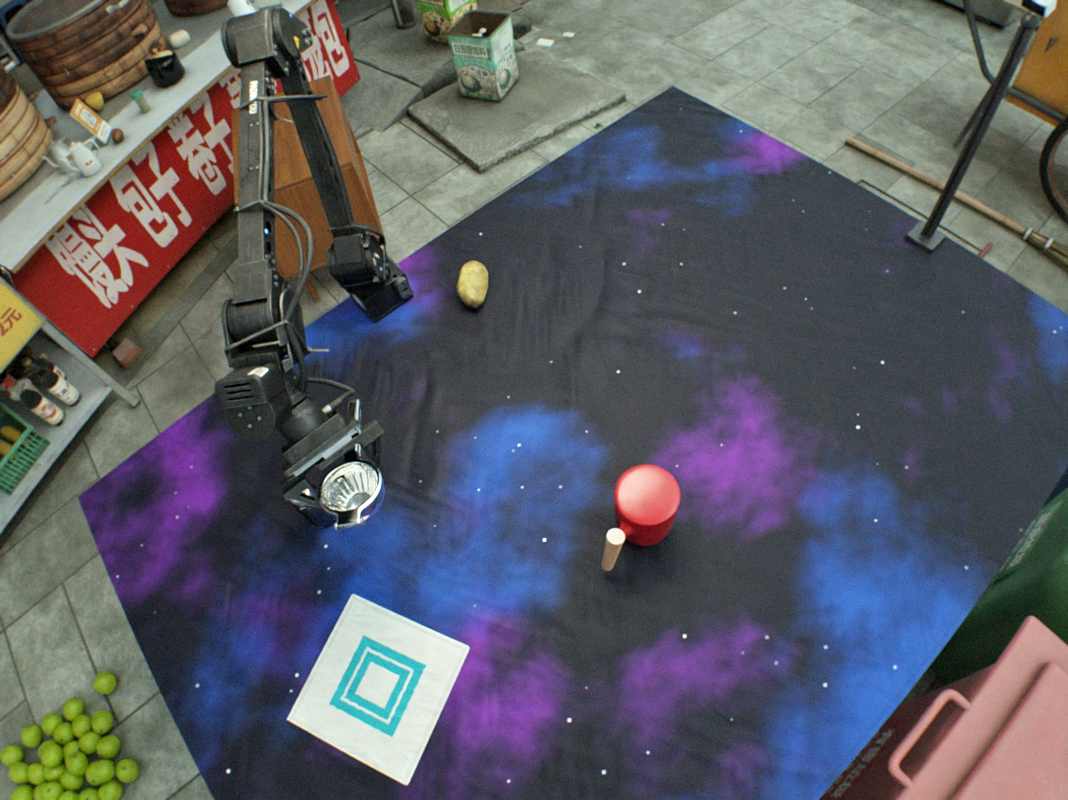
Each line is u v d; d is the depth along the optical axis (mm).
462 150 2764
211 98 2336
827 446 955
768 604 846
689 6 3322
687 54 3060
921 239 1132
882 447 942
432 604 901
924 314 1058
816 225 1192
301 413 711
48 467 2010
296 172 1947
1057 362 976
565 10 3428
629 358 1081
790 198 1237
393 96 3047
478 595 901
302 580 941
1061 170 2397
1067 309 2036
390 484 1009
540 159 2735
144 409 2280
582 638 853
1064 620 944
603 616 866
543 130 2781
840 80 2835
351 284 1106
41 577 1959
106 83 2026
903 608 816
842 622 819
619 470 977
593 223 1258
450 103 2971
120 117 1995
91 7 1831
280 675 869
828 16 3156
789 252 1163
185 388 2306
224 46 731
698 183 1286
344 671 863
